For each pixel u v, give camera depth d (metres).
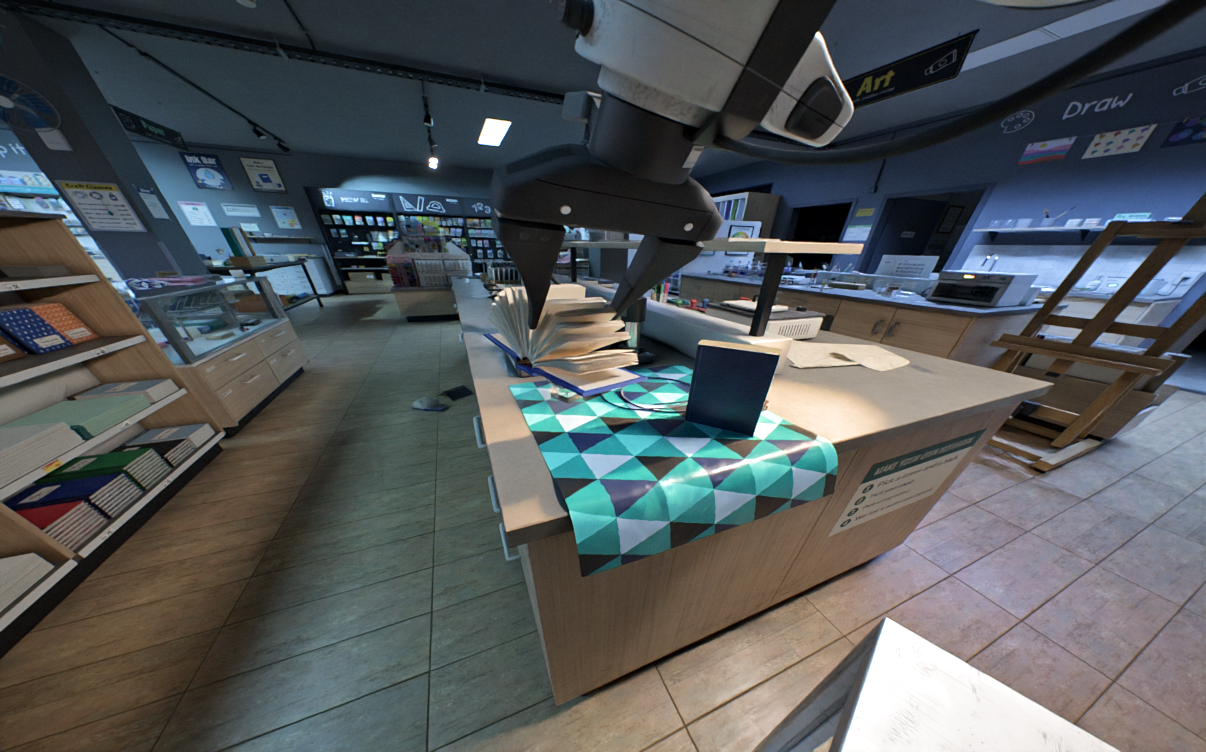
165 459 1.386
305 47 2.667
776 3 0.111
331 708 0.781
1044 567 1.170
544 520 0.367
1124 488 1.579
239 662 0.862
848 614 1.005
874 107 3.556
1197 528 1.353
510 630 0.946
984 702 0.320
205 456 1.608
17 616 0.870
